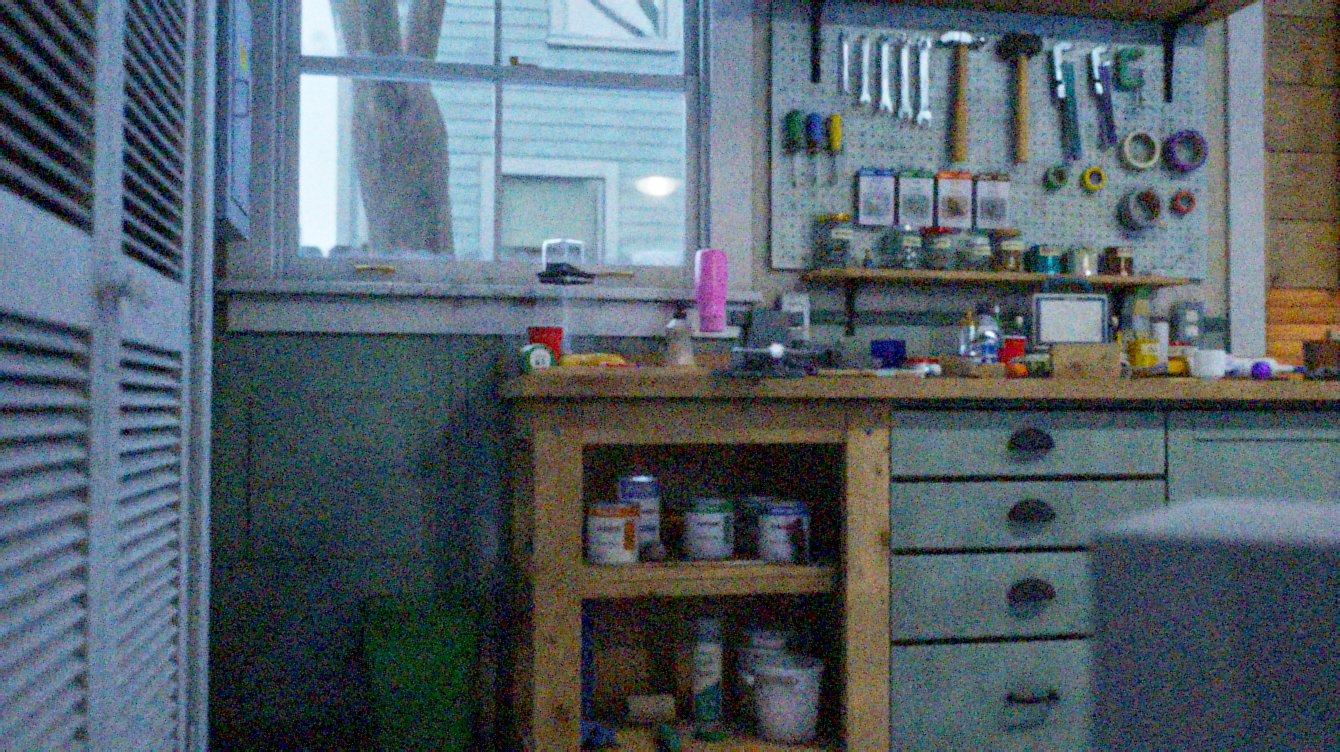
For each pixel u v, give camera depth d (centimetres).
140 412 195.7
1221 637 80.6
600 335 309.4
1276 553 79.1
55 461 140.5
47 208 283.5
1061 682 268.0
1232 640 80.3
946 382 259.0
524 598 294.5
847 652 259.0
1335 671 77.3
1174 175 339.7
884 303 325.4
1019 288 332.8
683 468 311.5
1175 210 339.5
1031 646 266.8
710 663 281.7
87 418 155.4
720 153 315.8
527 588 294.7
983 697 264.5
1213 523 89.7
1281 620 78.9
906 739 261.0
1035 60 332.5
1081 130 334.7
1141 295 306.1
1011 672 265.8
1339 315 351.3
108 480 164.5
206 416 229.7
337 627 297.5
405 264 305.8
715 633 282.2
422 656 274.1
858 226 322.1
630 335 310.8
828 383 254.1
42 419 140.7
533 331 272.2
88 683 154.9
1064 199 333.3
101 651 161.4
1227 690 80.4
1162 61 339.8
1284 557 78.9
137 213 224.7
